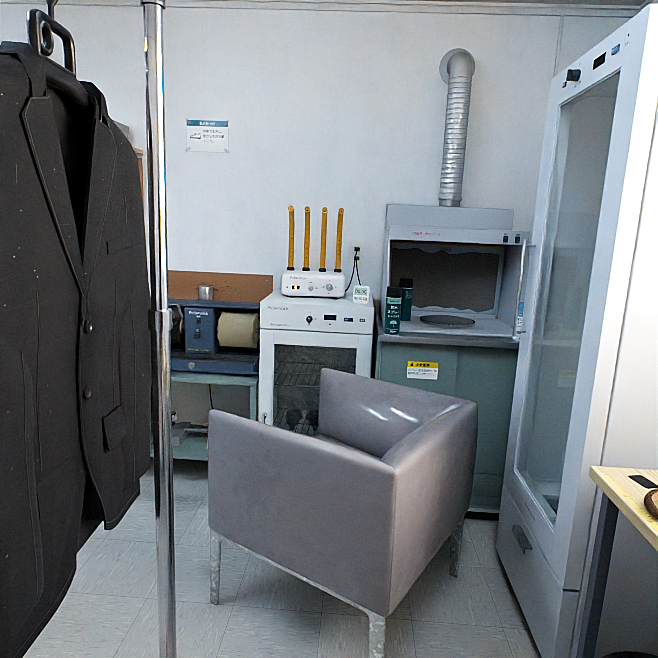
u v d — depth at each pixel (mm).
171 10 2532
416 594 1893
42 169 650
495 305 2619
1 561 597
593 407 1330
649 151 1210
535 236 1814
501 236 2256
